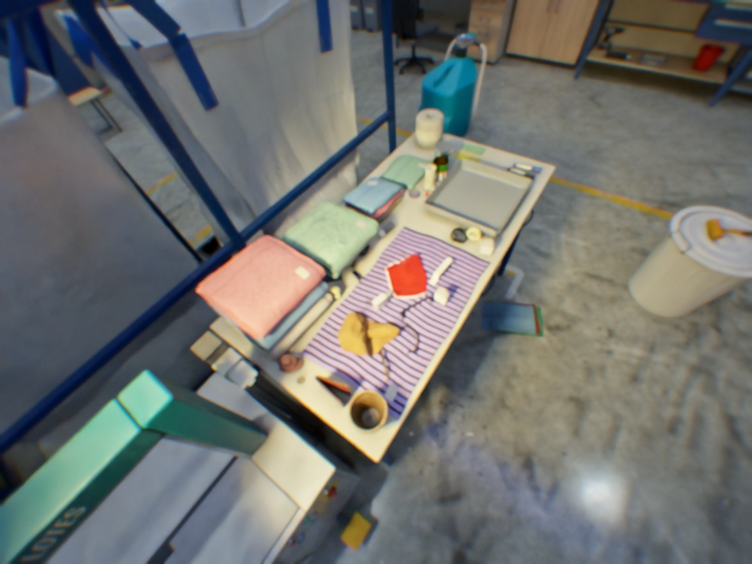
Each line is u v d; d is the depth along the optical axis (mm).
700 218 1748
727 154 2854
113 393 1475
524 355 1943
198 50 1105
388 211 1435
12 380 1047
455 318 1127
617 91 3605
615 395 1772
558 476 1578
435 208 1386
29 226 879
